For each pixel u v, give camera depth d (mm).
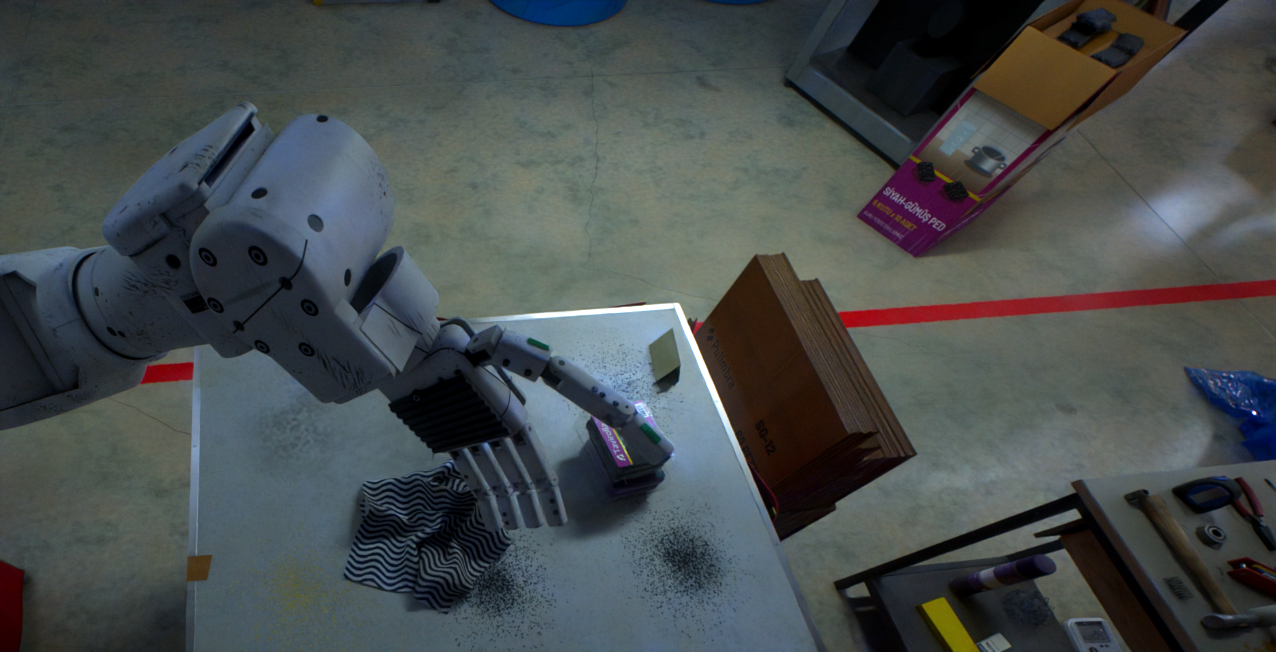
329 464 895
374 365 269
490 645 784
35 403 447
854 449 1246
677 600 815
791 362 1296
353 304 331
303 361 287
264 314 264
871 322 2302
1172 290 2406
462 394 320
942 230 2335
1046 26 1999
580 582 824
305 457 900
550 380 296
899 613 1662
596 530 858
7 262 396
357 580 816
